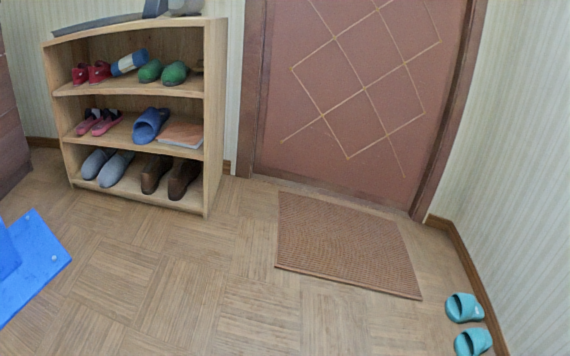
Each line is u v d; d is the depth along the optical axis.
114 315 0.643
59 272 0.734
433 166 0.727
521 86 0.296
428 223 0.841
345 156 0.913
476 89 0.484
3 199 1.032
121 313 0.648
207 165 0.784
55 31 0.704
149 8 0.591
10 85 0.933
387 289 0.642
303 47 0.768
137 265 0.766
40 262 0.746
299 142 0.961
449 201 0.753
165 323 0.631
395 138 0.783
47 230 0.856
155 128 0.856
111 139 0.883
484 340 0.372
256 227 0.878
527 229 0.304
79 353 0.559
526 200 0.313
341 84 0.780
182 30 0.834
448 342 0.473
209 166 0.804
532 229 0.281
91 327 0.613
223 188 1.044
